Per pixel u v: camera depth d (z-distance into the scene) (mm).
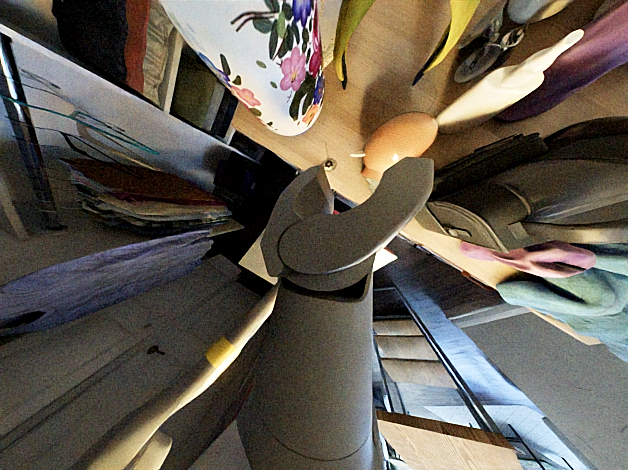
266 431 50
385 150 188
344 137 263
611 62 127
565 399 727
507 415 1665
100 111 602
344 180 293
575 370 765
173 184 835
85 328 799
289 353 58
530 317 1015
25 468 604
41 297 375
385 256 395
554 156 135
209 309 1496
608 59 124
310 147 284
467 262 295
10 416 554
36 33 418
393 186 68
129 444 135
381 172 228
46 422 695
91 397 800
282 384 55
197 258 910
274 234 83
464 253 278
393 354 1410
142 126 727
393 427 596
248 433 55
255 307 277
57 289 395
